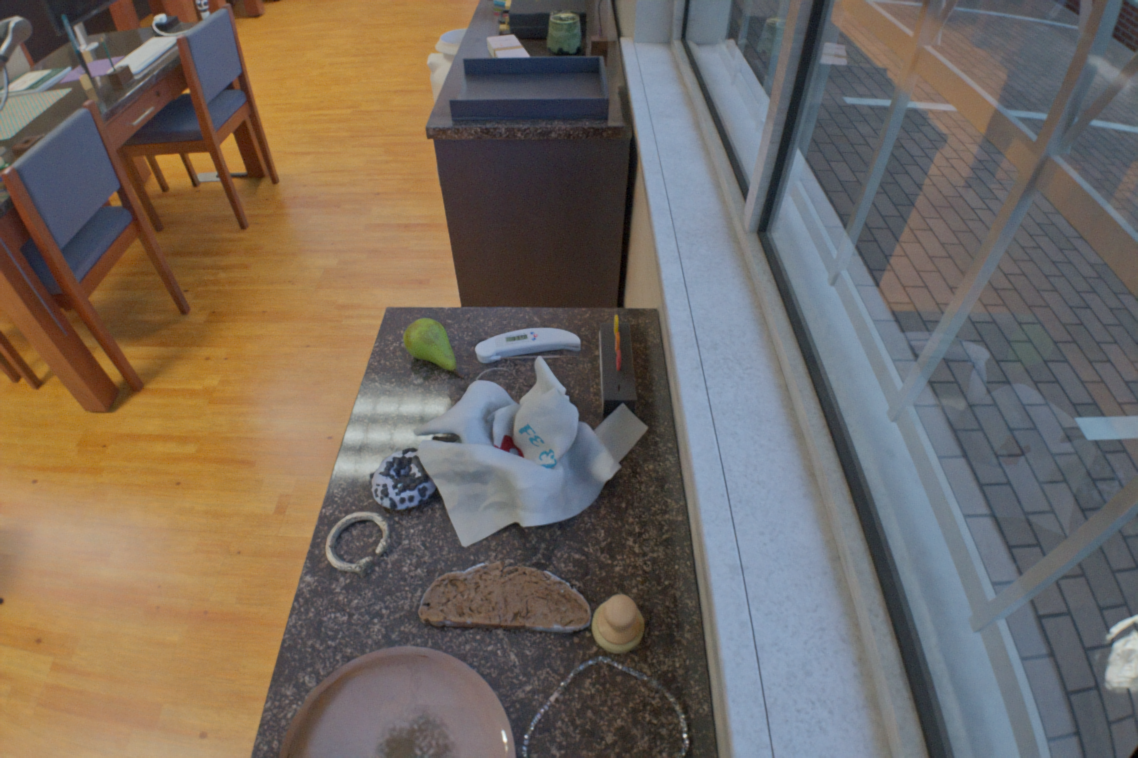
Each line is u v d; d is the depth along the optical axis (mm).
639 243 1250
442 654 589
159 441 1761
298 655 595
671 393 841
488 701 559
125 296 2255
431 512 714
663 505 718
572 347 899
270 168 2763
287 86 3718
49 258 1494
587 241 1427
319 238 2499
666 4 1306
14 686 1224
